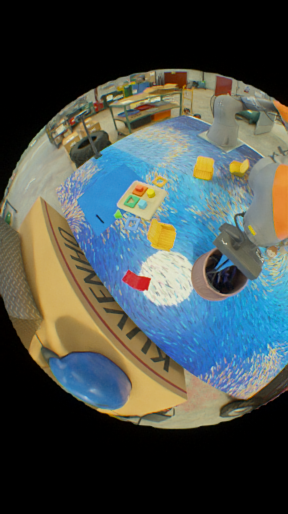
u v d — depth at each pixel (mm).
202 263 472
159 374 418
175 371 533
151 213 685
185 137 881
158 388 337
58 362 188
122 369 358
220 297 486
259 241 288
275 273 622
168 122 962
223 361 514
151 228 585
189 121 971
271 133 2413
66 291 428
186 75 1830
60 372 155
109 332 436
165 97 2256
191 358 525
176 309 588
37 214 524
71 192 758
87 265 757
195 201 720
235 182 760
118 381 274
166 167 785
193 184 749
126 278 618
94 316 437
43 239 484
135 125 1868
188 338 553
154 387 338
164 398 319
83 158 1410
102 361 320
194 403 997
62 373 157
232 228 375
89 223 693
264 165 222
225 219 695
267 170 213
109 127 2312
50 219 600
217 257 537
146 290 607
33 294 413
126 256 647
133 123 1797
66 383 129
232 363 508
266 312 572
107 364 321
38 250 470
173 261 641
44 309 400
